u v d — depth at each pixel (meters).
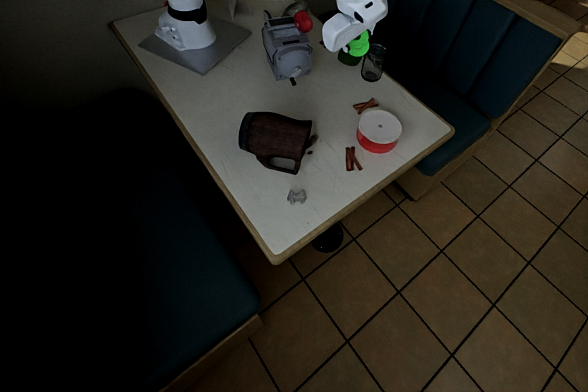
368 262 1.527
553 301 1.495
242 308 0.962
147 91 1.546
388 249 1.572
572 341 1.405
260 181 0.889
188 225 1.092
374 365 1.289
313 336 1.329
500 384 1.288
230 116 1.015
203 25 1.132
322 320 1.367
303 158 0.946
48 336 0.764
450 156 1.386
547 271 1.576
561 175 1.929
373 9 0.752
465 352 1.343
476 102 1.538
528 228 1.704
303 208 0.853
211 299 0.966
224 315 0.945
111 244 1.034
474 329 1.399
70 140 1.247
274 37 1.042
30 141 1.229
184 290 0.974
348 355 1.301
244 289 0.990
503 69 1.370
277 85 1.113
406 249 1.580
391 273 1.506
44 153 1.204
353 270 1.499
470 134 1.447
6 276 0.775
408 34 1.671
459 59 1.508
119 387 0.829
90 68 1.309
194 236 1.072
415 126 1.057
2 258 0.781
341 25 0.813
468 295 1.478
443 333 1.378
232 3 1.296
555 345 1.388
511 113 2.204
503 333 1.398
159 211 1.112
